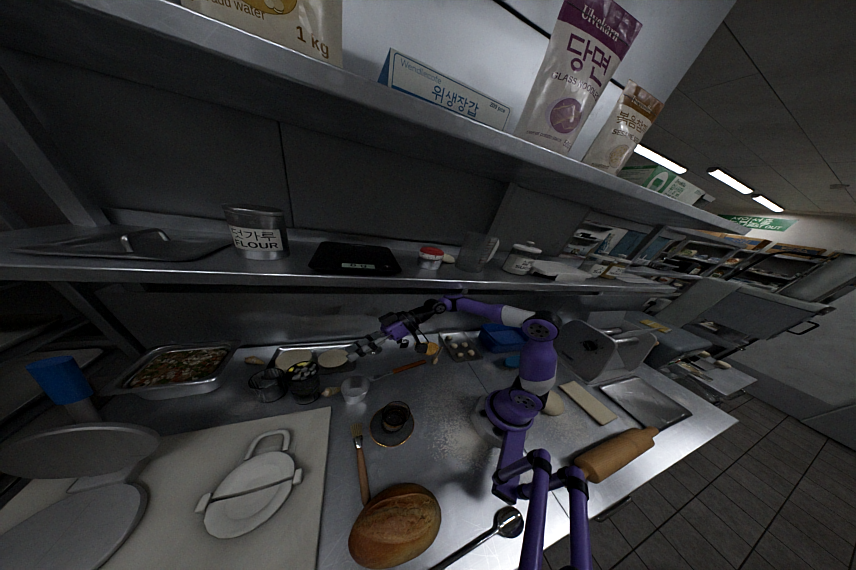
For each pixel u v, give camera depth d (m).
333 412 0.511
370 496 0.379
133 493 0.318
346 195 0.510
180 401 0.473
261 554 0.295
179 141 0.376
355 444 0.446
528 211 0.698
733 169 2.188
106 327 0.497
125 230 0.391
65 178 0.338
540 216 0.727
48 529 0.276
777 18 0.793
